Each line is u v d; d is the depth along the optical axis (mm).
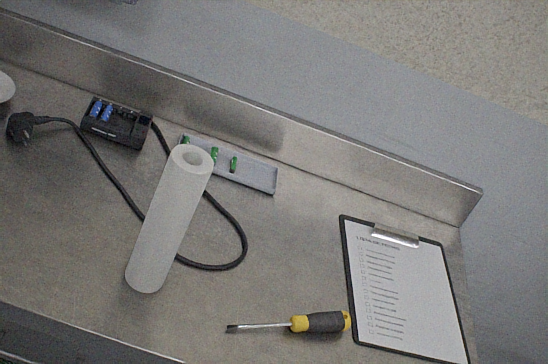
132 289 1221
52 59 1516
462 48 1457
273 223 1465
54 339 1196
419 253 1554
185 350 1172
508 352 1931
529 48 1444
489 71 1480
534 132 1551
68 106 1494
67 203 1305
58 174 1348
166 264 1195
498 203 1662
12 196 1269
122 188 1372
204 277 1298
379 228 1547
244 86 1546
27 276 1161
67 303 1153
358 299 1389
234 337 1226
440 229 1650
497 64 1470
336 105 1554
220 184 1491
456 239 1645
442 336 1398
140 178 1420
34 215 1257
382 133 1584
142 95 1549
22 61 1523
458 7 1410
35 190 1299
